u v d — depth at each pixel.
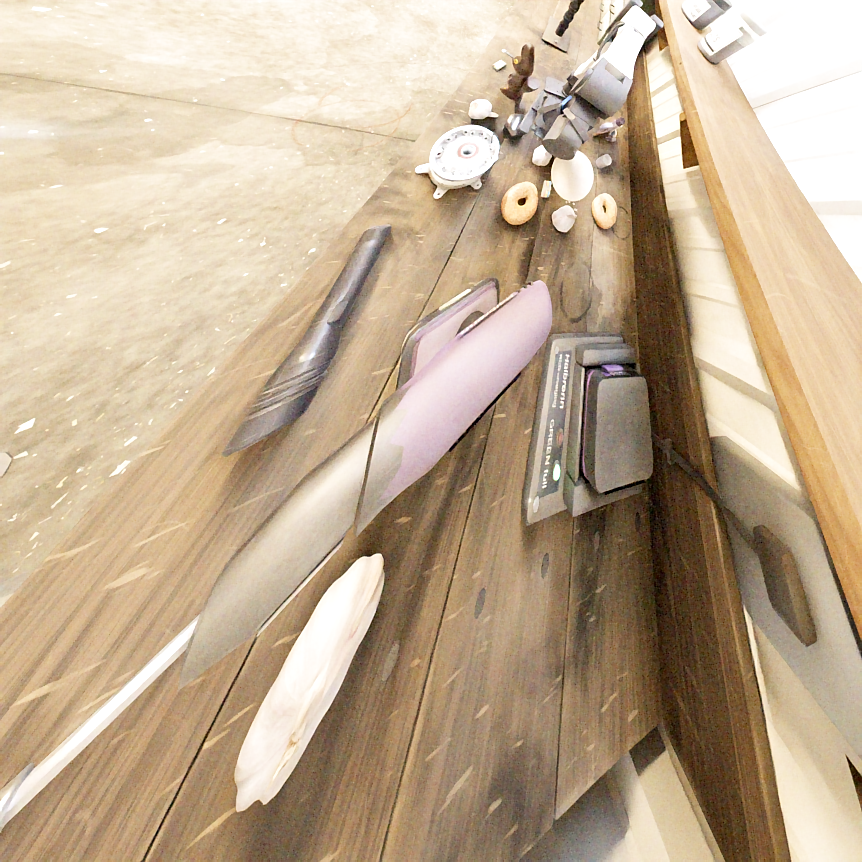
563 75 0.843
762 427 0.401
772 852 0.330
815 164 0.434
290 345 0.342
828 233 0.380
